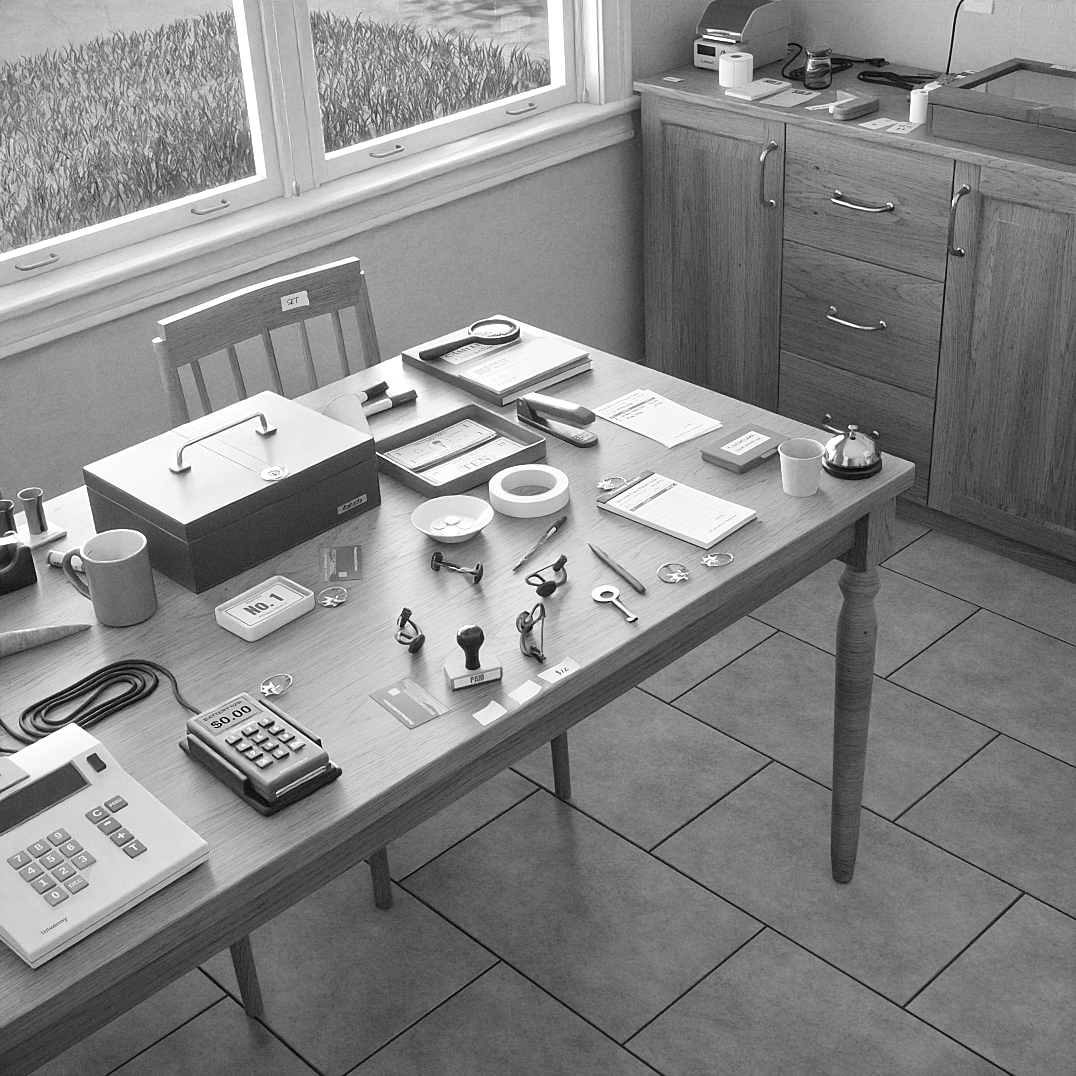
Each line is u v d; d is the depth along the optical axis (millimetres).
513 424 2376
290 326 3295
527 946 2546
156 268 2976
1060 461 3238
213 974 2525
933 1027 2369
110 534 2015
